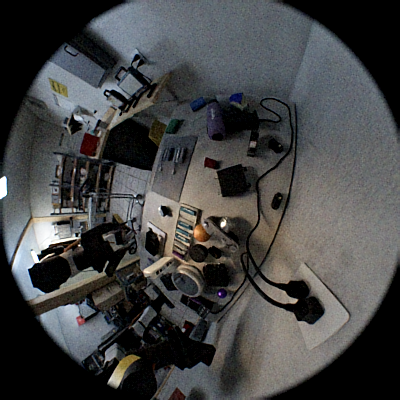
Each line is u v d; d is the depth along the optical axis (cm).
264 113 27.3
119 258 16.3
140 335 14.5
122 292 100.1
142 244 50.6
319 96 8.9
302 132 19.7
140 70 28.0
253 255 28.6
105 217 264.3
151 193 47.0
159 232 43.1
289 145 24.5
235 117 26.7
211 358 7.6
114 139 82.8
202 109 37.4
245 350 7.4
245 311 19.3
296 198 20.8
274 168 26.5
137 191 171.3
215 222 29.5
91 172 190.5
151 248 45.1
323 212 10.2
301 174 20.0
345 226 5.4
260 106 27.6
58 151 86.2
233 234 30.3
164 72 31.8
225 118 28.0
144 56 19.7
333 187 8.7
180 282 33.0
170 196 41.6
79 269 9.0
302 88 14.9
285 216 24.6
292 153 24.2
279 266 17.8
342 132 5.8
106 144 76.2
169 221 41.9
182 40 14.3
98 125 59.6
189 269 33.9
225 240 26.0
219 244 33.3
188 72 32.0
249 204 30.0
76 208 157.1
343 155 6.4
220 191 31.8
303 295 6.7
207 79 35.4
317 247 9.3
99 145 75.5
